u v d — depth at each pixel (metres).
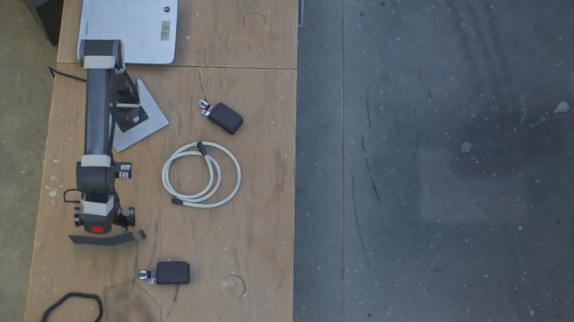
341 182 3.182
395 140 3.239
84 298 2.111
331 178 3.182
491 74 3.341
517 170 3.208
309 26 3.397
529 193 3.178
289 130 2.273
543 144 3.245
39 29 3.369
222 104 2.267
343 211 3.142
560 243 3.115
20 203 3.126
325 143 3.229
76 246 2.155
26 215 3.111
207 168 2.232
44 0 3.075
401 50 3.369
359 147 3.227
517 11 3.438
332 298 3.030
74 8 2.385
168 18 2.346
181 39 2.358
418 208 3.149
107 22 2.338
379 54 3.361
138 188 2.210
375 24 3.406
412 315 3.015
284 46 2.357
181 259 2.149
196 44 2.354
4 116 3.241
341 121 3.264
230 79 2.320
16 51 3.335
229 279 2.134
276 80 2.322
